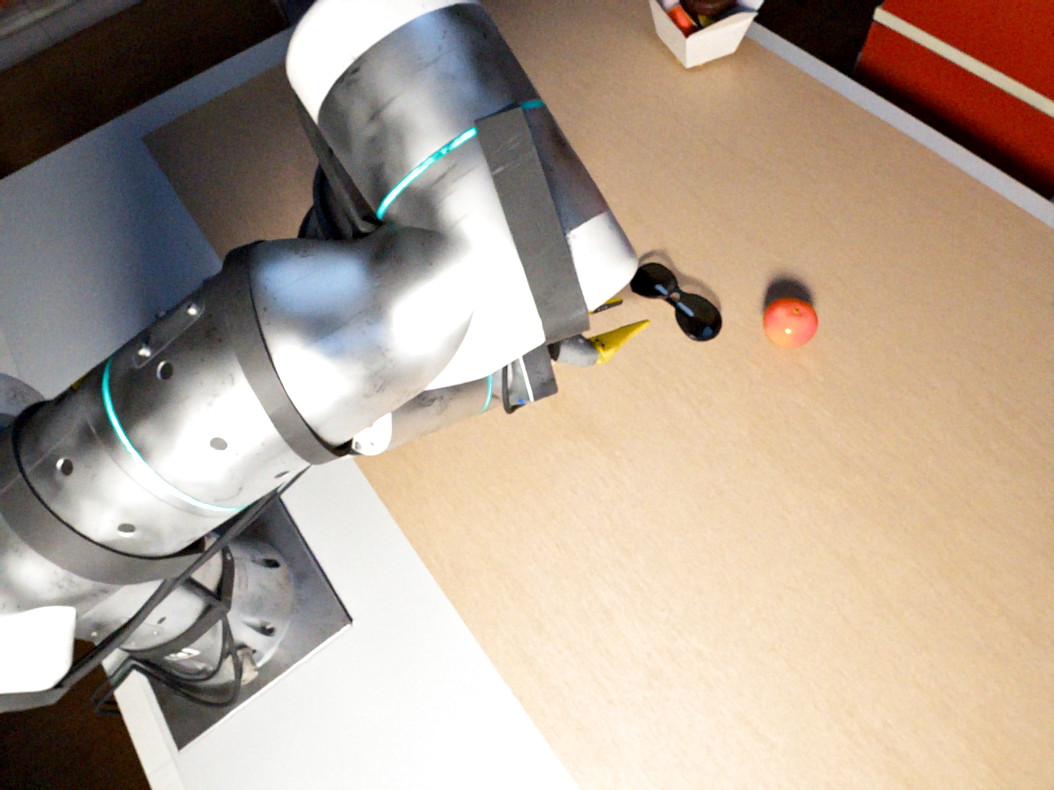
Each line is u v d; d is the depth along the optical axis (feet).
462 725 2.181
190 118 3.804
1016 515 2.339
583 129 3.466
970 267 2.856
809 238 3.004
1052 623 2.160
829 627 2.222
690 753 2.082
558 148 0.986
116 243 3.379
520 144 0.923
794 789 2.009
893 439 2.517
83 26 8.685
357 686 2.267
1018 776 1.965
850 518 2.390
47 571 1.046
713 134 3.369
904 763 2.013
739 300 2.877
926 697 2.094
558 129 1.017
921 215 3.013
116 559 1.053
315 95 0.976
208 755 2.198
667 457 2.564
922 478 2.435
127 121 3.853
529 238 0.936
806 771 2.029
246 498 1.085
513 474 2.586
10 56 8.389
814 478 2.473
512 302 0.962
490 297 0.970
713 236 3.055
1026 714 2.042
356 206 1.245
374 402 1.014
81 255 3.362
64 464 0.994
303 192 3.425
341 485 2.629
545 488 2.547
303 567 2.448
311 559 2.463
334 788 2.122
